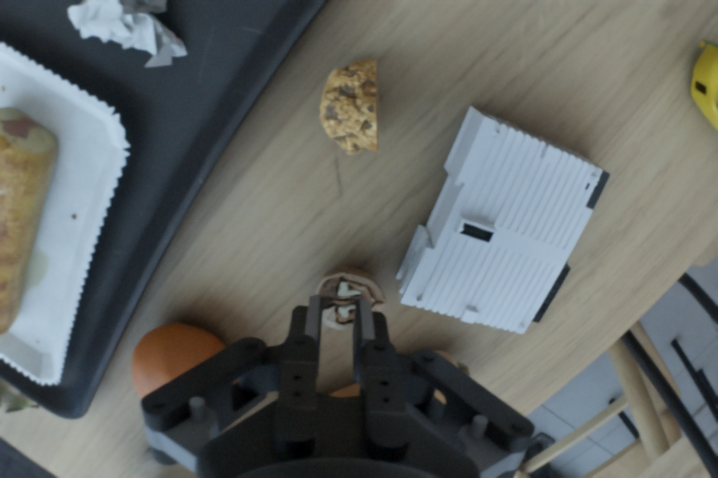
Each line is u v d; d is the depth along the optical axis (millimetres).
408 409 182
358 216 250
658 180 247
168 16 200
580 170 216
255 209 246
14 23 191
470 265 235
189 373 152
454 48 216
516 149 212
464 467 125
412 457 129
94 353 273
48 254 247
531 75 222
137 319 273
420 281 237
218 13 201
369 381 154
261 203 245
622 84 224
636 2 205
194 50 207
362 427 140
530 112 230
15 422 321
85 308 264
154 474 278
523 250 233
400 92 224
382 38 214
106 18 177
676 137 237
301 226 251
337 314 251
